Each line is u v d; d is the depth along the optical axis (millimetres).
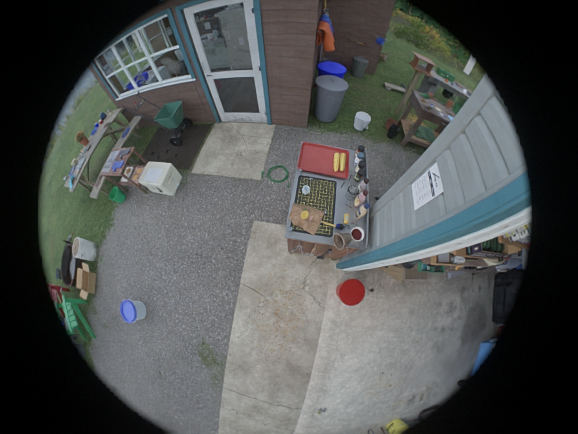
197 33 1301
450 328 1614
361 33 2498
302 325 1807
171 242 2146
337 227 1221
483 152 323
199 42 1428
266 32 1337
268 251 2100
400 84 3397
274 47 1518
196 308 1869
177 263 2053
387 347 1647
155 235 2180
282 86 2054
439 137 541
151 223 2240
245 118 2717
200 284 1970
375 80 3371
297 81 1943
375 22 2122
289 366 1636
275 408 1418
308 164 1425
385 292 1889
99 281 1914
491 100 234
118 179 2551
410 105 2260
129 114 2572
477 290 1742
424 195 662
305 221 1234
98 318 1693
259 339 1756
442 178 546
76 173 1780
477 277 1815
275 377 1586
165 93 2188
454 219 439
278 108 2433
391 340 1674
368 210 1225
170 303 1877
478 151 345
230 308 1879
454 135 448
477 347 1372
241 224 2214
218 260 2068
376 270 1986
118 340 1614
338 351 1680
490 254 569
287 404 1441
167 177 2125
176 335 1737
